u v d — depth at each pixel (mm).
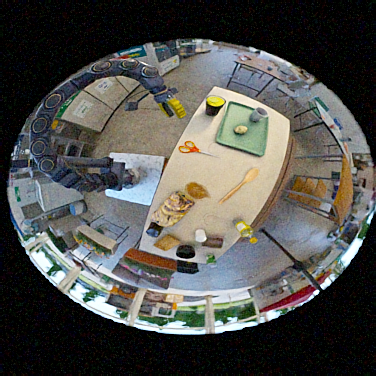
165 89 141
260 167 478
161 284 873
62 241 1060
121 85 564
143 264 838
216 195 510
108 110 820
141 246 596
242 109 402
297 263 400
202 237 486
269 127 424
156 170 603
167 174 490
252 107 379
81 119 546
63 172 133
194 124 436
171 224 401
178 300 1868
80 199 1156
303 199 982
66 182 156
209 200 516
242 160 473
